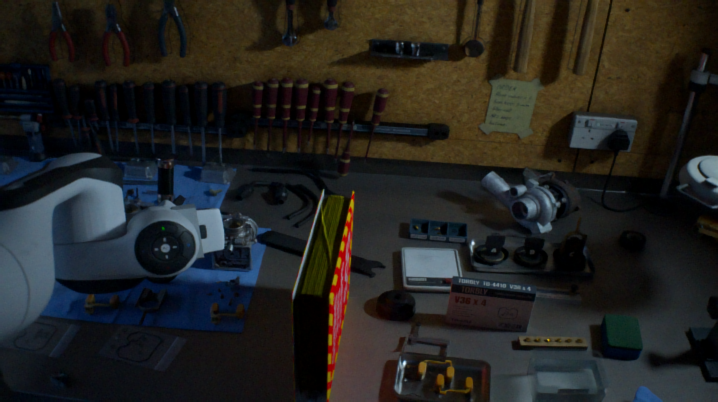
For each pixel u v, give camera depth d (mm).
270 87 1628
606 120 1610
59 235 797
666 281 1447
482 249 1511
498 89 1628
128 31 1613
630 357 1232
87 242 799
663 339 1284
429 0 1522
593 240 1577
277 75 1653
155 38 1619
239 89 1680
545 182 1634
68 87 1709
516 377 1191
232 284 1365
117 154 1831
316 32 1585
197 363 1190
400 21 1555
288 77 1634
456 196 1725
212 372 1173
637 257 1523
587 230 1613
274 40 1603
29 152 1840
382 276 1432
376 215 1634
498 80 1615
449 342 1252
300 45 1605
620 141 1606
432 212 1655
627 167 1719
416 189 1747
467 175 1787
